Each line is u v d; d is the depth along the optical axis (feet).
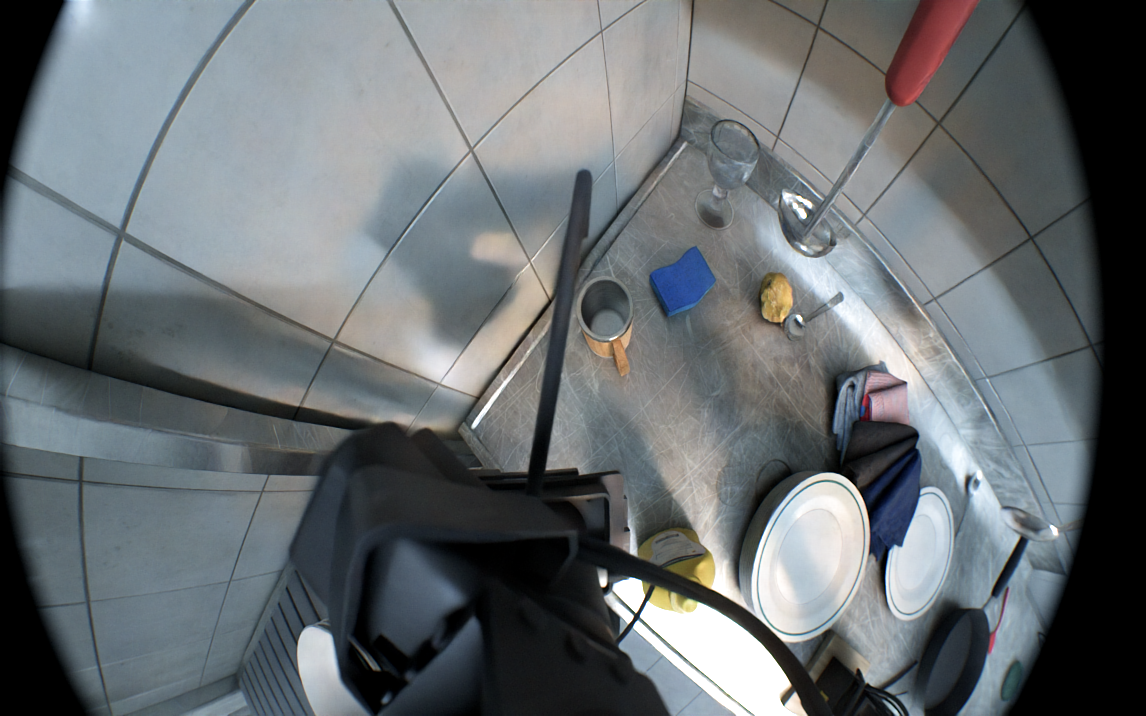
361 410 1.072
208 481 0.557
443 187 0.850
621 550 0.334
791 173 1.317
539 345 1.779
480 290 1.289
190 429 0.383
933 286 0.833
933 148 0.539
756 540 1.094
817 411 1.299
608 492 0.608
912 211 0.784
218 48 0.225
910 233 0.850
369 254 0.773
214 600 0.683
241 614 0.874
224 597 0.741
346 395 0.967
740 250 1.618
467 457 1.807
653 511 1.432
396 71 0.532
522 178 1.091
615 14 0.859
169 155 0.236
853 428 1.105
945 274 0.733
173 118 0.216
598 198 1.607
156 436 0.297
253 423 0.589
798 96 1.020
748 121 1.403
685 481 1.427
